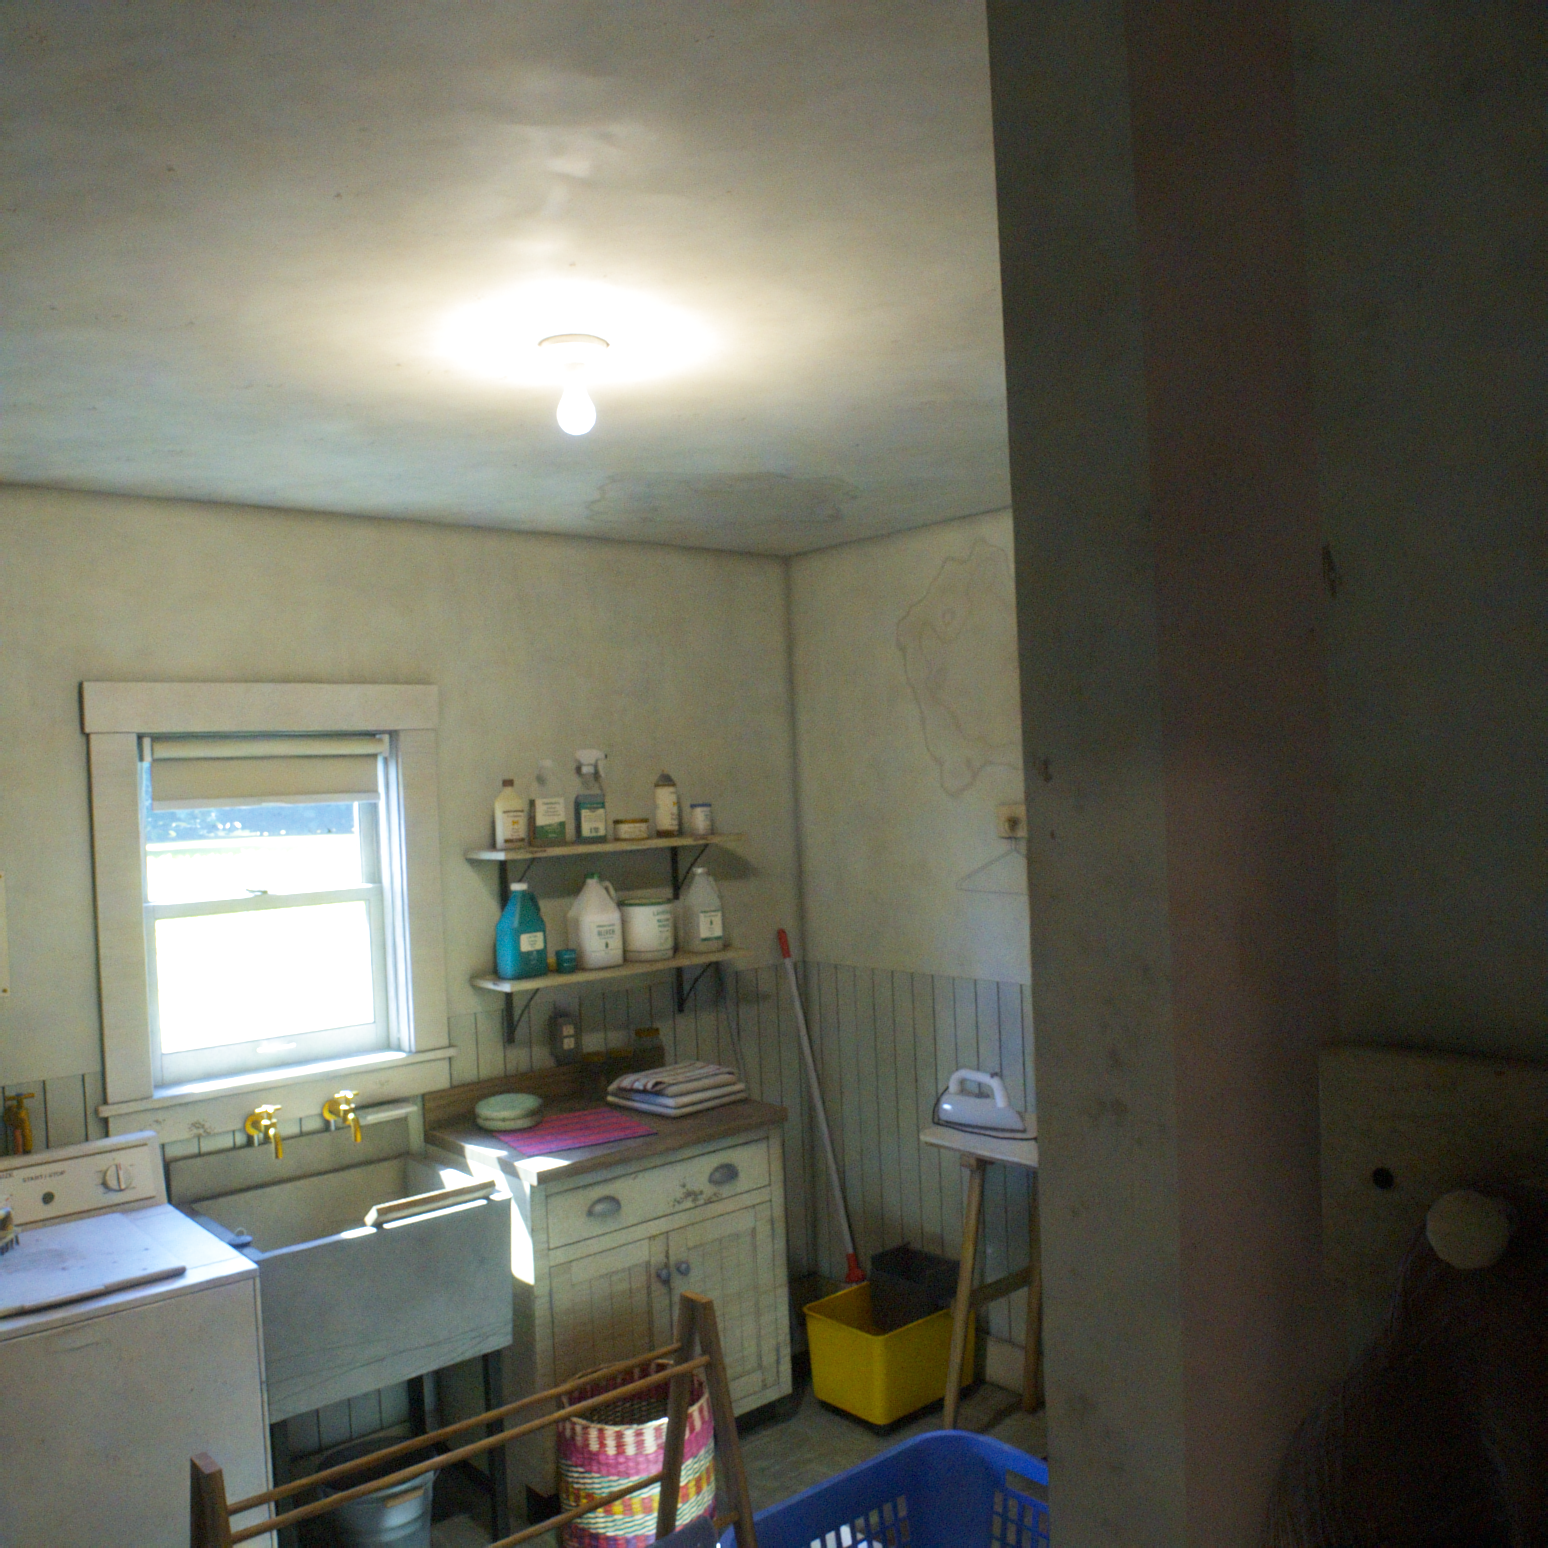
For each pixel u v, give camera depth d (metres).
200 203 1.635
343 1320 2.914
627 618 4.135
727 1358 3.626
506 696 3.854
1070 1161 0.617
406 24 1.270
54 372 2.247
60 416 2.506
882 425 2.874
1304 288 0.519
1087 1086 0.609
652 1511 2.980
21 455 2.769
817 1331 3.814
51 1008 3.052
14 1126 2.933
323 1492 3.021
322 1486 3.011
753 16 1.287
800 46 1.346
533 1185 3.245
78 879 3.099
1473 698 0.477
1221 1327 0.560
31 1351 2.326
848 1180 4.440
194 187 1.590
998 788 3.914
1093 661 0.599
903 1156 4.247
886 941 4.273
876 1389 3.654
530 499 3.467
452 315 2.084
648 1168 3.472
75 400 2.412
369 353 2.246
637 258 1.890
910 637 4.154
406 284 1.945
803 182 1.666
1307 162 0.515
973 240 1.873
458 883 3.740
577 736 4.007
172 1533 2.469
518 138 1.515
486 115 1.458
